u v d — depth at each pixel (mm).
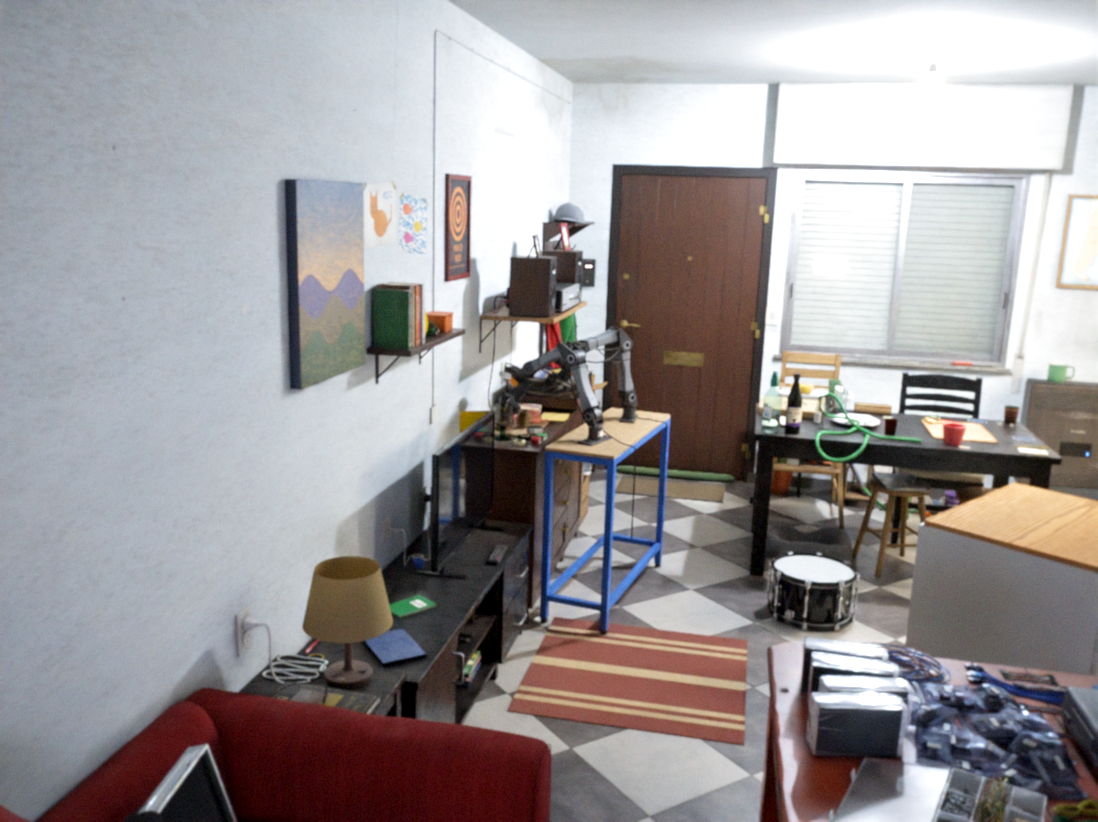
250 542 2565
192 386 2241
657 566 4973
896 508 5336
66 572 1866
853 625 4364
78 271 1835
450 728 2155
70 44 1768
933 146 5780
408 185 3509
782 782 1890
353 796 2115
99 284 1897
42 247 1738
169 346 2141
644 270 6429
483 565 3599
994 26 3942
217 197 2284
